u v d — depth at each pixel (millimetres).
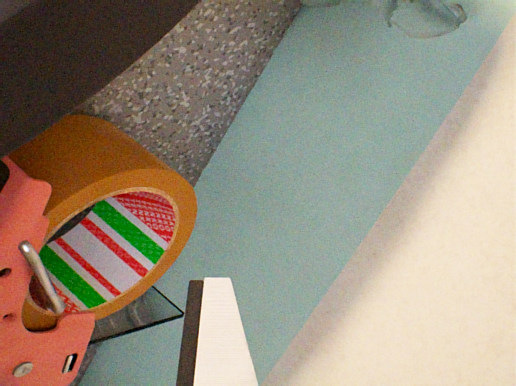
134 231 431
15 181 327
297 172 471
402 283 434
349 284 451
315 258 464
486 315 407
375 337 441
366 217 446
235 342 103
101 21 193
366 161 447
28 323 387
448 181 421
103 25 195
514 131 402
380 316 440
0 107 191
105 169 362
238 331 105
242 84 473
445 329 419
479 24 412
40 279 355
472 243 413
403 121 435
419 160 430
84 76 203
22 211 329
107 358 552
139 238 429
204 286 117
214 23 428
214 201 504
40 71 191
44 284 358
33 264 346
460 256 416
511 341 399
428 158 427
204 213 508
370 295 444
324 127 462
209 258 505
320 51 465
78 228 446
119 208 437
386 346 438
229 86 467
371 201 445
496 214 406
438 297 422
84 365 548
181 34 418
